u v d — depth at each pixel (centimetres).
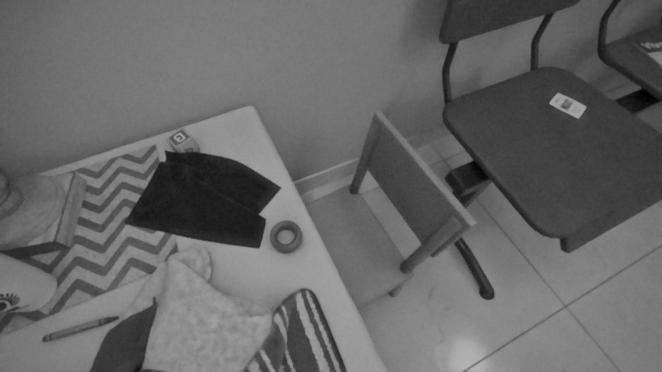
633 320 83.4
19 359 35.0
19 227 38.7
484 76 95.4
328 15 53.8
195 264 39.2
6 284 32.3
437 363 77.4
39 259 41.2
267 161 51.0
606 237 96.9
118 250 42.0
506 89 71.7
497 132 64.1
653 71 76.0
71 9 37.5
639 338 81.0
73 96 46.0
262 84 59.8
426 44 71.4
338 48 60.8
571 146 62.2
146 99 51.6
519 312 84.3
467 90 97.9
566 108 68.2
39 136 48.7
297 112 70.9
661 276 90.2
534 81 73.4
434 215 48.8
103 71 45.0
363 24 58.8
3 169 50.5
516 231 97.7
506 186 56.9
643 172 58.8
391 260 64.8
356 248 66.2
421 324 82.4
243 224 44.0
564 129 64.8
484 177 65.1
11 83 41.1
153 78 49.2
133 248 42.2
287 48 55.6
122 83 47.6
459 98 69.8
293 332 36.3
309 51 58.3
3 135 46.1
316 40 57.0
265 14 48.7
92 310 37.9
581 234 52.9
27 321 37.0
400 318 83.1
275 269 41.0
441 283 88.4
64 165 50.3
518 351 79.1
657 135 64.1
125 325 35.3
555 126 65.3
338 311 38.2
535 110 67.9
